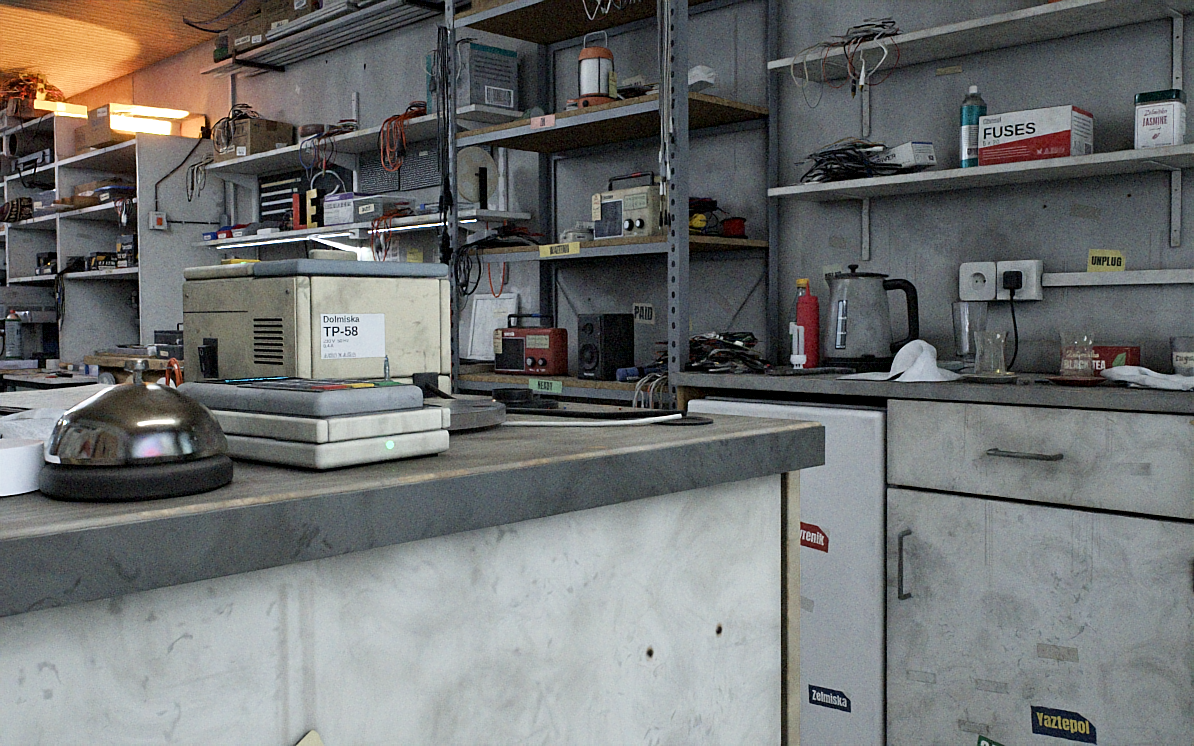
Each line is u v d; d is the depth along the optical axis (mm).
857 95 2640
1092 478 1788
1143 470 1731
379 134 3644
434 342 940
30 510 460
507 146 3273
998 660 1912
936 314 2510
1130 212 2203
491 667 629
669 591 740
